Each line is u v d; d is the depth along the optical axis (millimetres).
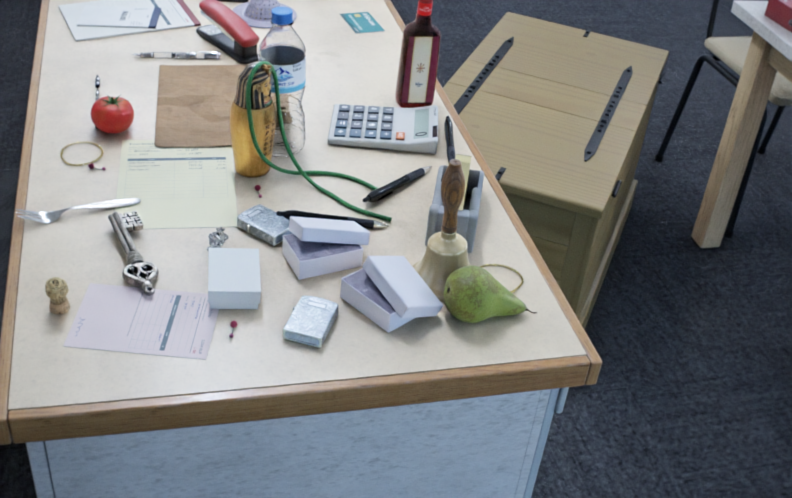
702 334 2578
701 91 3766
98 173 1275
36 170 1269
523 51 2652
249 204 1247
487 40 2689
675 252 2873
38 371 977
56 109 1400
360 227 1173
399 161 1362
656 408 2340
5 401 940
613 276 2751
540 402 1127
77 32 1600
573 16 4252
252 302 1077
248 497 1109
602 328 2564
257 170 1291
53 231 1167
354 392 1005
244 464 1075
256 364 1015
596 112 2403
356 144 1377
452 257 1110
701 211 2867
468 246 1192
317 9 1762
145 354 1012
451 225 1101
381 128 1397
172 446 1034
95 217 1197
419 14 1407
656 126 3497
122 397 960
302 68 1273
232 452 1060
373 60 1611
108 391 965
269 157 1292
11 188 2832
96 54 1550
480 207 1287
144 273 1100
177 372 995
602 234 2343
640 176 3205
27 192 1231
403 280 1089
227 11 1583
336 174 1314
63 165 1284
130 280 1090
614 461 2192
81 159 1299
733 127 2677
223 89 1486
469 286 1065
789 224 3053
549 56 2641
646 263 2815
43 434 943
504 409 1119
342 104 1450
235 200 1251
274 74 1245
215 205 1238
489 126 2296
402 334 1073
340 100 1490
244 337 1047
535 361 1056
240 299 1072
